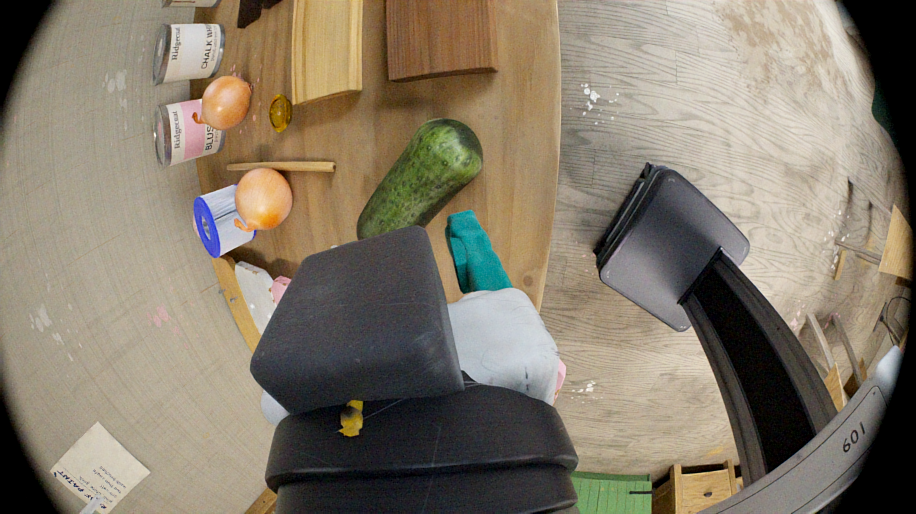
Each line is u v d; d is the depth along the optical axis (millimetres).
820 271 404
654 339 974
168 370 379
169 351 390
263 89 270
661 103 643
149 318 346
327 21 185
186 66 228
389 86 214
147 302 343
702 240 563
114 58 137
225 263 435
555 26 146
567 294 1072
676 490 984
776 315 262
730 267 474
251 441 597
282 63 243
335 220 304
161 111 214
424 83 203
